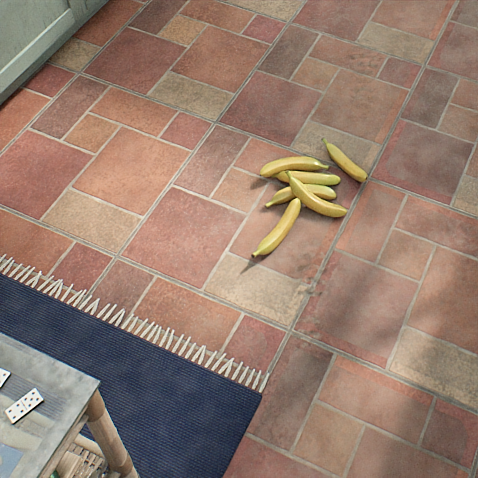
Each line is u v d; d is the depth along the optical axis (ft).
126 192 6.301
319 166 6.476
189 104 7.016
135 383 5.175
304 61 7.468
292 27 7.816
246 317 5.559
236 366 5.305
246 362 5.323
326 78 7.313
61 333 5.407
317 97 7.132
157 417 5.022
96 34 7.640
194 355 5.336
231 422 5.018
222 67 7.371
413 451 4.946
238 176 6.454
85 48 7.493
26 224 6.053
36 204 6.189
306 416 5.082
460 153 6.714
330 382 5.244
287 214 6.036
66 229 6.033
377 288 5.759
